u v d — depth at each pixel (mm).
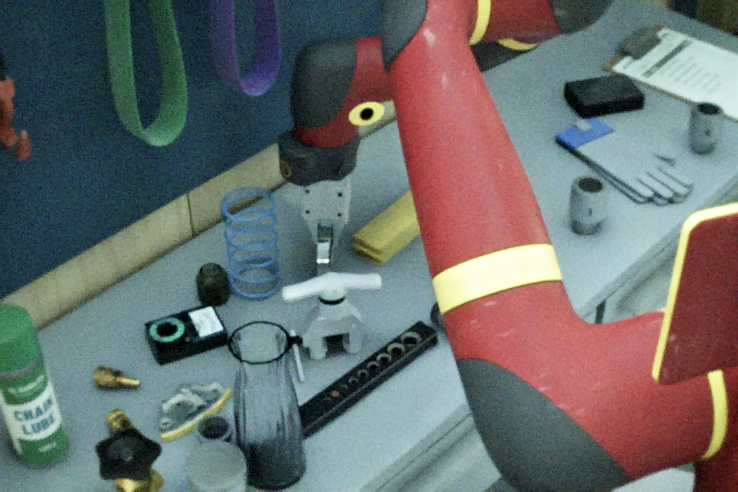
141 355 1471
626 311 1670
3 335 1193
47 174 1404
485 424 908
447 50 948
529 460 883
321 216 1516
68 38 1333
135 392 1419
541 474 883
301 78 1372
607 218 1683
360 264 1609
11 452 1340
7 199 1373
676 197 1708
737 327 825
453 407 1393
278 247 1641
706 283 783
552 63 2042
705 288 786
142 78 1451
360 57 1375
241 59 1570
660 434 886
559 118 1898
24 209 1401
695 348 825
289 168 1434
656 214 1689
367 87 1383
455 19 959
